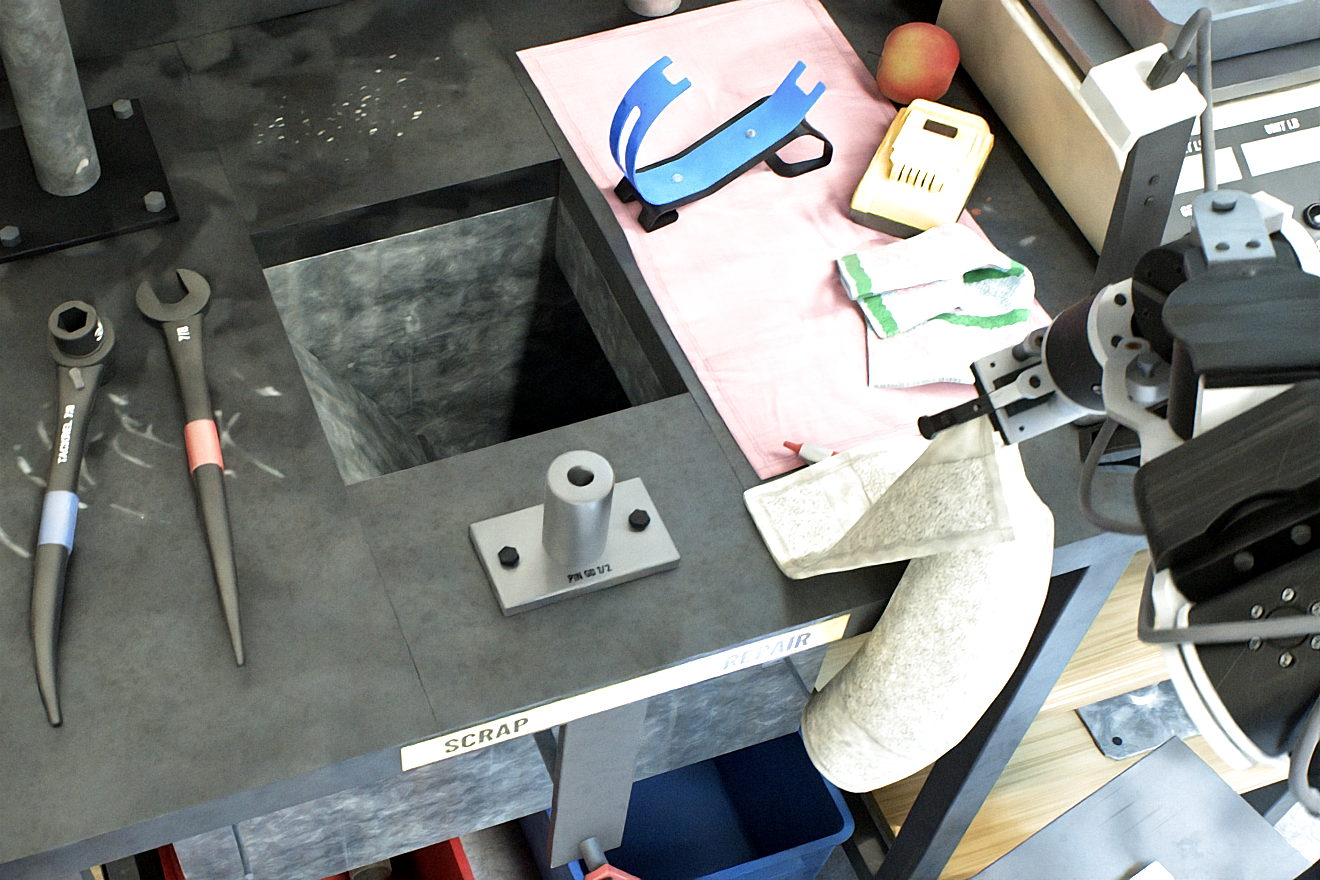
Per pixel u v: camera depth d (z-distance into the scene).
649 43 1.357
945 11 1.318
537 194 1.310
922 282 1.164
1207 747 1.795
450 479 1.117
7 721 1.021
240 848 1.399
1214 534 0.576
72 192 1.259
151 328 1.197
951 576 0.979
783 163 1.273
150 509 1.108
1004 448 0.907
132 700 1.027
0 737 1.015
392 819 1.542
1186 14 1.188
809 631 1.060
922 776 1.782
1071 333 0.769
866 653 1.077
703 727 1.598
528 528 1.079
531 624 1.052
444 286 1.363
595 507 1.010
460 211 1.298
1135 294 0.722
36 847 0.974
